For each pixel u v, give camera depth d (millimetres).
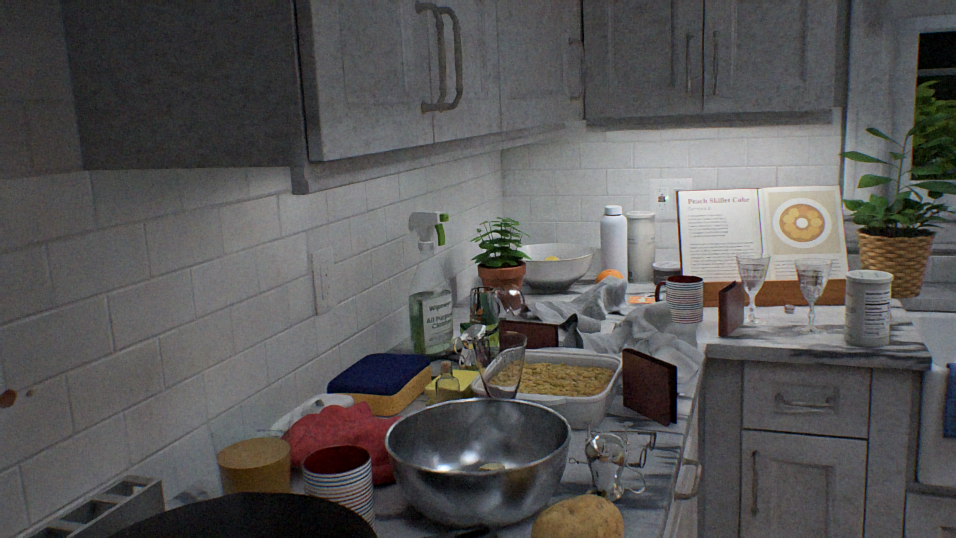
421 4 1047
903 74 2048
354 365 1470
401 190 1762
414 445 1103
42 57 890
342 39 889
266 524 934
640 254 2193
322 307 1450
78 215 941
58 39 909
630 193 2298
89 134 934
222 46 853
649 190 2275
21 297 872
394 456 970
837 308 1879
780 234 1987
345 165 932
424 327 1652
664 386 1250
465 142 1294
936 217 1861
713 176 2214
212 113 873
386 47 991
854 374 1611
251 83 850
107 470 991
